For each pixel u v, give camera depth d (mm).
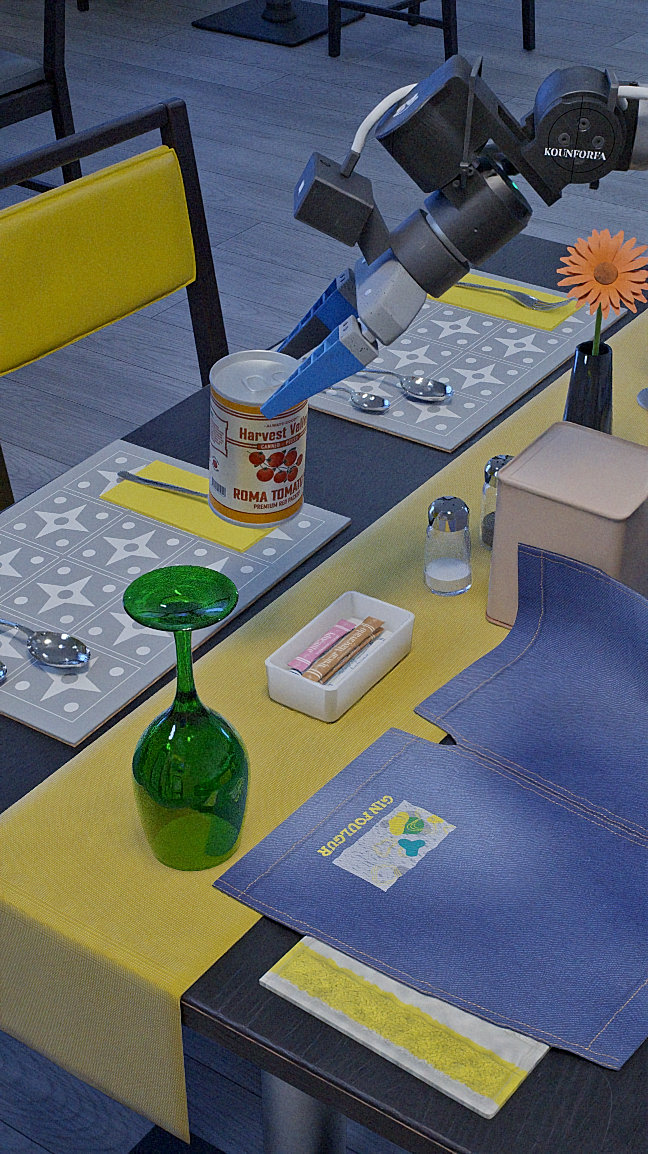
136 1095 1158
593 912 1121
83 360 3487
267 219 4108
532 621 1369
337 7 5082
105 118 4718
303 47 5253
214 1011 1062
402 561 1482
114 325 3623
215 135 4600
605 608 1309
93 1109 1927
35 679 1338
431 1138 986
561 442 1378
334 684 1304
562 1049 1036
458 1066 1020
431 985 1069
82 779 1243
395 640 1333
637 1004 1060
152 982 1081
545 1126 989
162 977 1082
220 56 5181
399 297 1154
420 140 1122
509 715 1295
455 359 1796
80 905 1137
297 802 1221
